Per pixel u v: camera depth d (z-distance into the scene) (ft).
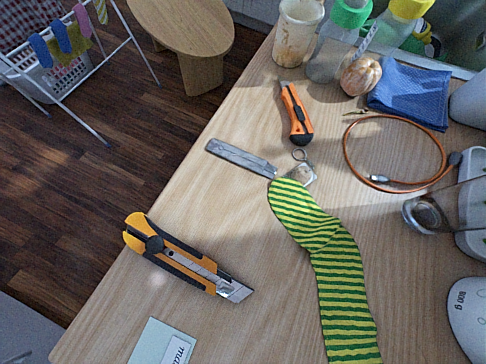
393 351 0.837
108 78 5.153
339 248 0.970
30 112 4.637
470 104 1.215
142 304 0.848
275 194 1.054
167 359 0.779
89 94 4.927
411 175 1.153
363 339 0.832
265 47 1.504
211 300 0.867
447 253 0.998
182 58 4.114
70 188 4.020
